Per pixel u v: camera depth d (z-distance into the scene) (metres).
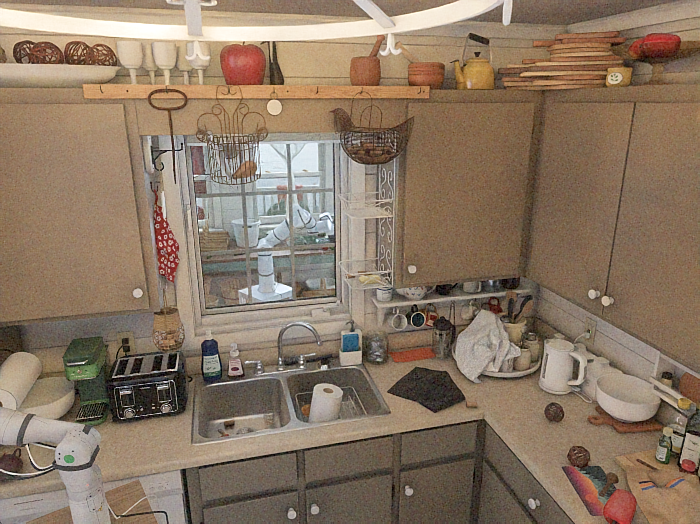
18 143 1.709
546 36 2.393
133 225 1.876
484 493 2.223
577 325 2.522
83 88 1.711
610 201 1.813
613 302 1.837
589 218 1.923
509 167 2.197
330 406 2.112
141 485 1.692
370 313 2.593
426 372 2.422
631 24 2.046
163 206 1.966
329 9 1.974
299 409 2.292
